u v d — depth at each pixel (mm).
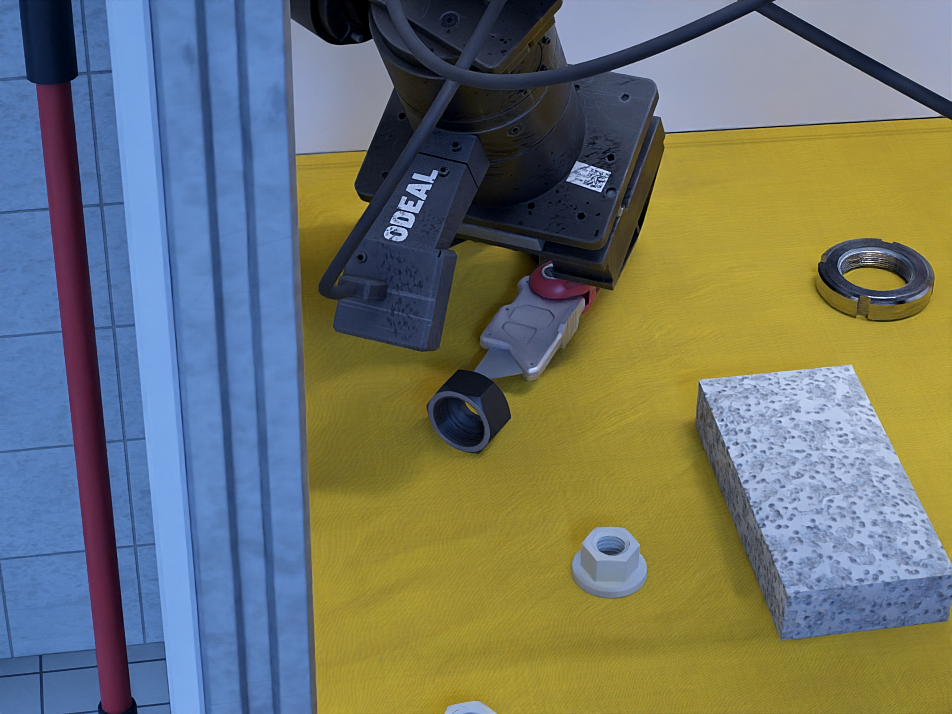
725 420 867
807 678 793
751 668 797
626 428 900
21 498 1827
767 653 803
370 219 759
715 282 979
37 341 1742
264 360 373
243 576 405
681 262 990
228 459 385
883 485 836
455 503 864
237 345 376
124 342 1756
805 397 877
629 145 885
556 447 890
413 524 854
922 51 1064
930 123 1083
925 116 1086
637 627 812
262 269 362
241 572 405
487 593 825
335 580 829
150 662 1923
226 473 386
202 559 396
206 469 385
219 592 401
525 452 888
